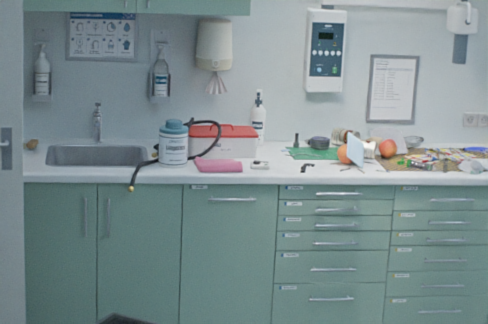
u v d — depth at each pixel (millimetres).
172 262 4339
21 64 3849
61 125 4691
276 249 4387
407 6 4677
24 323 4119
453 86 4896
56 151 4555
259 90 4678
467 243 4503
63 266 4280
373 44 4789
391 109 4877
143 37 4637
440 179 4373
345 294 4486
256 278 4409
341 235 4411
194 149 4455
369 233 4426
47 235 4235
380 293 4508
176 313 4402
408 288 4520
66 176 4151
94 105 4688
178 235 4312
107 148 4603
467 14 4533
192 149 4456
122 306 4361
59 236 4243
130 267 4320
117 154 4614
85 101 4677
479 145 4957
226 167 4261
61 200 4205
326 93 4820
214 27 4501
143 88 4698
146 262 4324
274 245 4381
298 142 4727
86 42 4602
